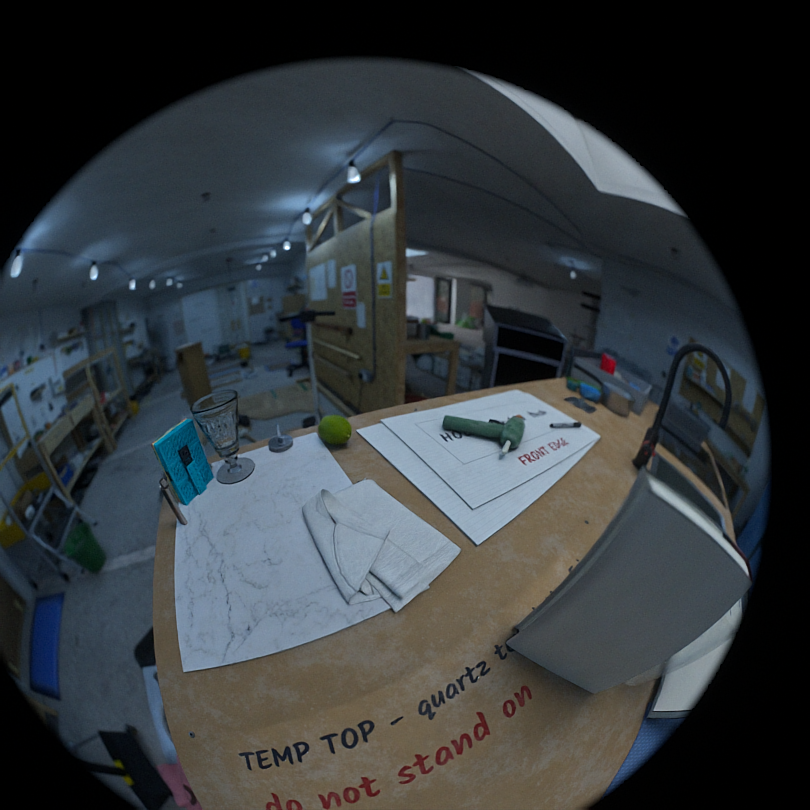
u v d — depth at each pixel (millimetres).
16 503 640
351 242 1580
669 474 417
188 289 5189
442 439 506
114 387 2997
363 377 2105
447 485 403
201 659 186
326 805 72
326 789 89
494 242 2677
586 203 596
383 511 355
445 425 526
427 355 3614
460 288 9098
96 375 2453
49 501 1152
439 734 135
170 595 246
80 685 357
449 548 305
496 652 196
